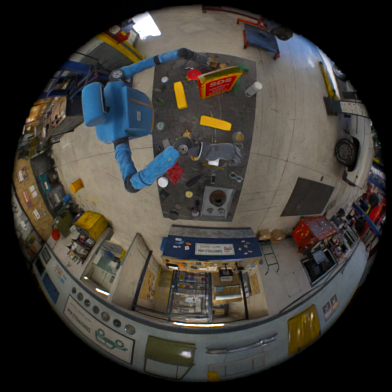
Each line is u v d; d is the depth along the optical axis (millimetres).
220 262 1773
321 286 895
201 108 677
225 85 468
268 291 1495
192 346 556
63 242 1566
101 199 2329
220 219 1269
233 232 2405
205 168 947
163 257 1765
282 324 621
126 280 1832
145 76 936
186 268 2012
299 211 2274
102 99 215
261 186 1944
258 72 829
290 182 1843
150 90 1104
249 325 879
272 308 1088
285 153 1542
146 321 917
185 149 318
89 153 1610
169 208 1209
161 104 632
